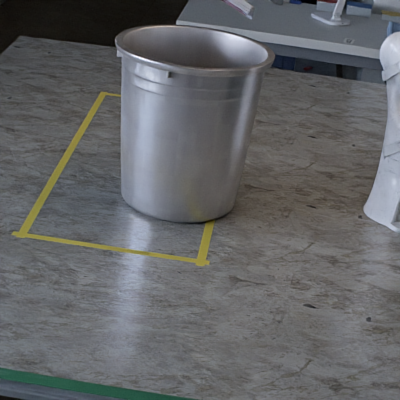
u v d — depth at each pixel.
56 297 1.784
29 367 1.580
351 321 1.821
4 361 1.586
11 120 2.534
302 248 2.067
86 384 1.565
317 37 3.854
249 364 1.660
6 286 1.798
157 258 1.959
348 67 5.626
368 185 2.407
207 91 1.971
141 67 1.988
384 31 4.074
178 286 1.870
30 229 2.009
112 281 1.859
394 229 2.187
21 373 1.570
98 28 6.841
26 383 1.588
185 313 1.786
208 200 2.092
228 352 1.686
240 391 1.587
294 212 2.221
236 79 1.982
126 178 2.126
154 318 1.759
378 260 2.054
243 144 2.090
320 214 2.227
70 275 1.861
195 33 2.211
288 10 4.200
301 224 2.169
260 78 2.048
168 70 1.944
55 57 3.046
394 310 1.874
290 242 2.086
